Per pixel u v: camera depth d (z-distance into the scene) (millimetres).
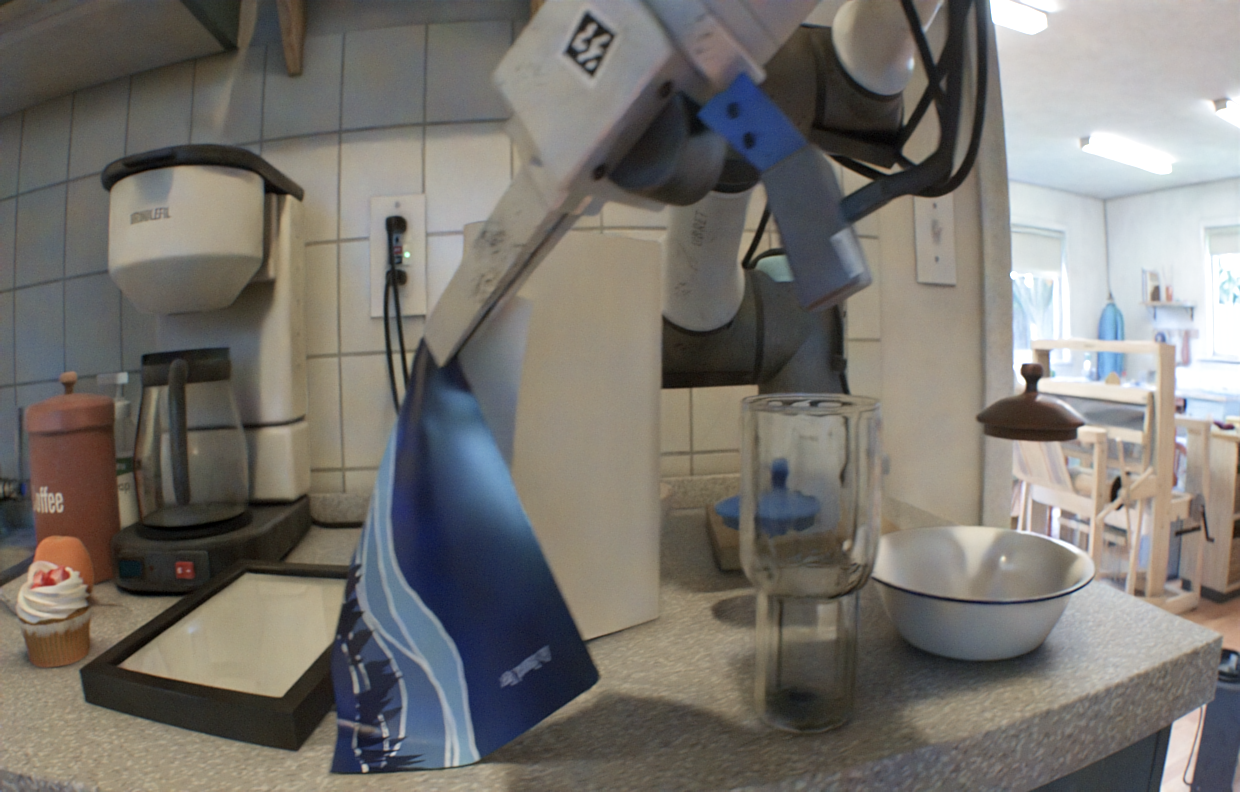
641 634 518
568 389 483
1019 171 6229
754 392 925
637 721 393
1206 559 3036
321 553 727
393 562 356
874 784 333
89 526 572
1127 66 3296
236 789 303
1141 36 2871
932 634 430
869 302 940
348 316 844
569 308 479
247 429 726
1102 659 393
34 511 552
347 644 378
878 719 372
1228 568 2867
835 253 242
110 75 749
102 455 590
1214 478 2986
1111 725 361
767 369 694
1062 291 6892
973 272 971
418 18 836
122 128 773
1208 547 3024
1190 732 1933
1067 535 4356
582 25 244
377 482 367
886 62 438
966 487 993
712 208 552
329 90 818
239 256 598
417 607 354
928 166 234
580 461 492
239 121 802
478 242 317
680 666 462
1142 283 6104
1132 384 6015
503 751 362
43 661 387
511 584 346
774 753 351
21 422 704
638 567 531
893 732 357
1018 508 5536
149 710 351
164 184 535
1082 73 3585
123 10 604
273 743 345
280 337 723
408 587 354
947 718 362
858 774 331
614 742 371
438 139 844
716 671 451
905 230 950
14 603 477
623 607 524
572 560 492
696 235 577
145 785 289
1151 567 2850
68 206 766
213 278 586
